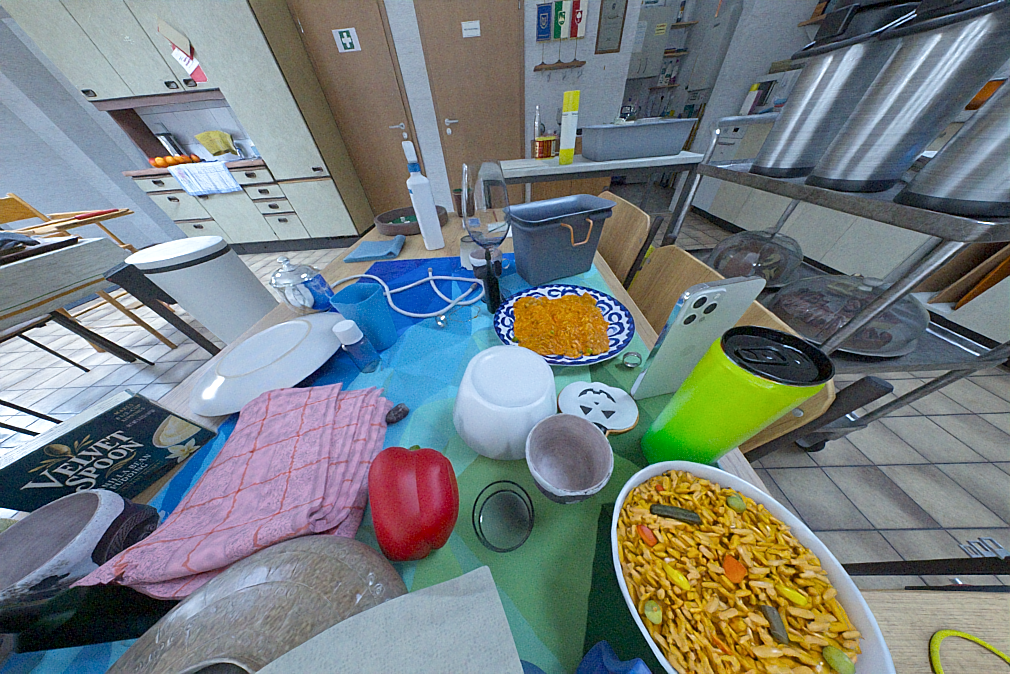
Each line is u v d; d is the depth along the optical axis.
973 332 1.252
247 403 0.307
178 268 1.057
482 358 0.265
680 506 0.167
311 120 2.264
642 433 0.278
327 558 0.158
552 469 0.247
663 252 0.505
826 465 0.913
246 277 1.264
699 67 3.138
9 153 2.496
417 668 0.110
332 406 0.297
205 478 0.247
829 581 0.136
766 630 0.125
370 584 0.149
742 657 0.120
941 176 0.422
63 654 0.183
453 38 2.178
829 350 0.542
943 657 0.280
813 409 0.248
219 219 2.756
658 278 0.518
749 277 0.201
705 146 2.744
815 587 0.135
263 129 2.219
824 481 0.876
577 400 0.303
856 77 0.558
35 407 1.399
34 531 0.198
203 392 0.336
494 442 0.241
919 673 0.274
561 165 1.034
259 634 0.129
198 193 2.558
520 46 2.222
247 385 0.325
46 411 1.372
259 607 0.138
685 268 0.455
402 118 2.547
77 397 1.436
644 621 0.137
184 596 0.175
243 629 0.131
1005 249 1.147
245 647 0.125
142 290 1.061
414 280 0.601
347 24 2.121
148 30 1.956
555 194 2.765
